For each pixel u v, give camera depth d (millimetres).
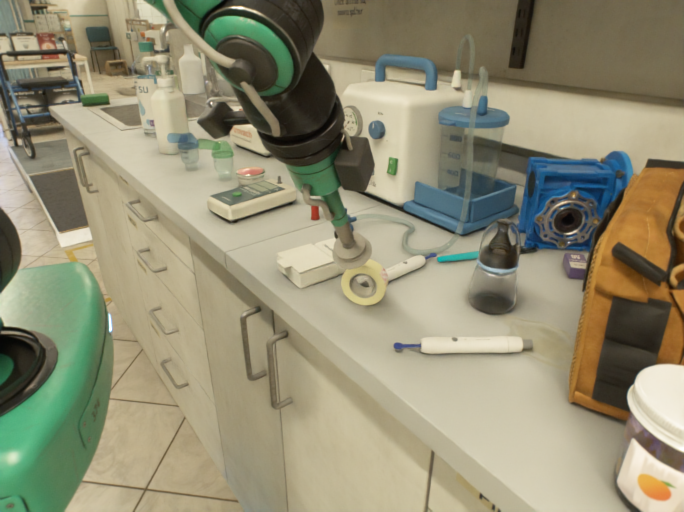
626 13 764
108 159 1215
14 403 369
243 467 1107
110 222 1602
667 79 744
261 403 882
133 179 1064
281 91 322
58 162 3874
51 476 351
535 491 371
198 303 1030
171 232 1046
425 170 848
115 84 8418
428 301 608
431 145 834
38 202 3222
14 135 4215
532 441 413
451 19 1023
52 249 2754
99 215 1740
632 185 497
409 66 840
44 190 3348
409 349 525
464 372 491
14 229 385
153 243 1204
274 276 666
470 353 518
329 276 656
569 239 717
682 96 735
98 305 500
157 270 1149
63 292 513
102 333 477
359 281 653
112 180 1392
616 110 752
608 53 799
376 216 849
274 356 768
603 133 777
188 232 850
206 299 976
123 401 1696
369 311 590
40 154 4086
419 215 827
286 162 384
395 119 795
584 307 416
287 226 814
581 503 363
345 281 594
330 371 628
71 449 375
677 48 724
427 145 828
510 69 946
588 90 813
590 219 700
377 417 564
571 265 652
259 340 801
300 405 739
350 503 691
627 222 389
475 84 943
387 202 897
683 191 464
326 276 652
